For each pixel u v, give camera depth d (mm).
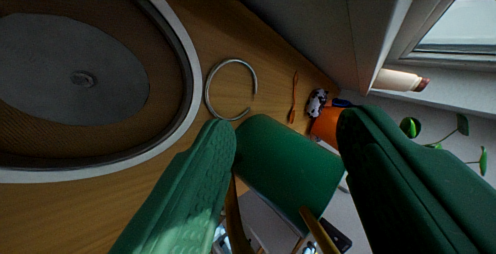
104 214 93
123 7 60
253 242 1362
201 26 90
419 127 329
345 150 54
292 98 247
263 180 124
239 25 111
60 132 63
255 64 143
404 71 395
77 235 85
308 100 306
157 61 81
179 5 77
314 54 236
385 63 420
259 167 128
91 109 65
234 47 116
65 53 53
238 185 234
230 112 146
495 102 289
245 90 149
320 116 398
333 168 106
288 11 124
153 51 77
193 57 90
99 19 58
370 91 495
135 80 73
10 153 54
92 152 75
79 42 54
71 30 51
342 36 144
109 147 80
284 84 205
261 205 1204
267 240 1194
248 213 1370
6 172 51
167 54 83
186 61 89
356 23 71
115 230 104
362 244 651
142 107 85
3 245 62
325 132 385
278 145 130
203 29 92
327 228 665
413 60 349
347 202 688
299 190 104
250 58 135
